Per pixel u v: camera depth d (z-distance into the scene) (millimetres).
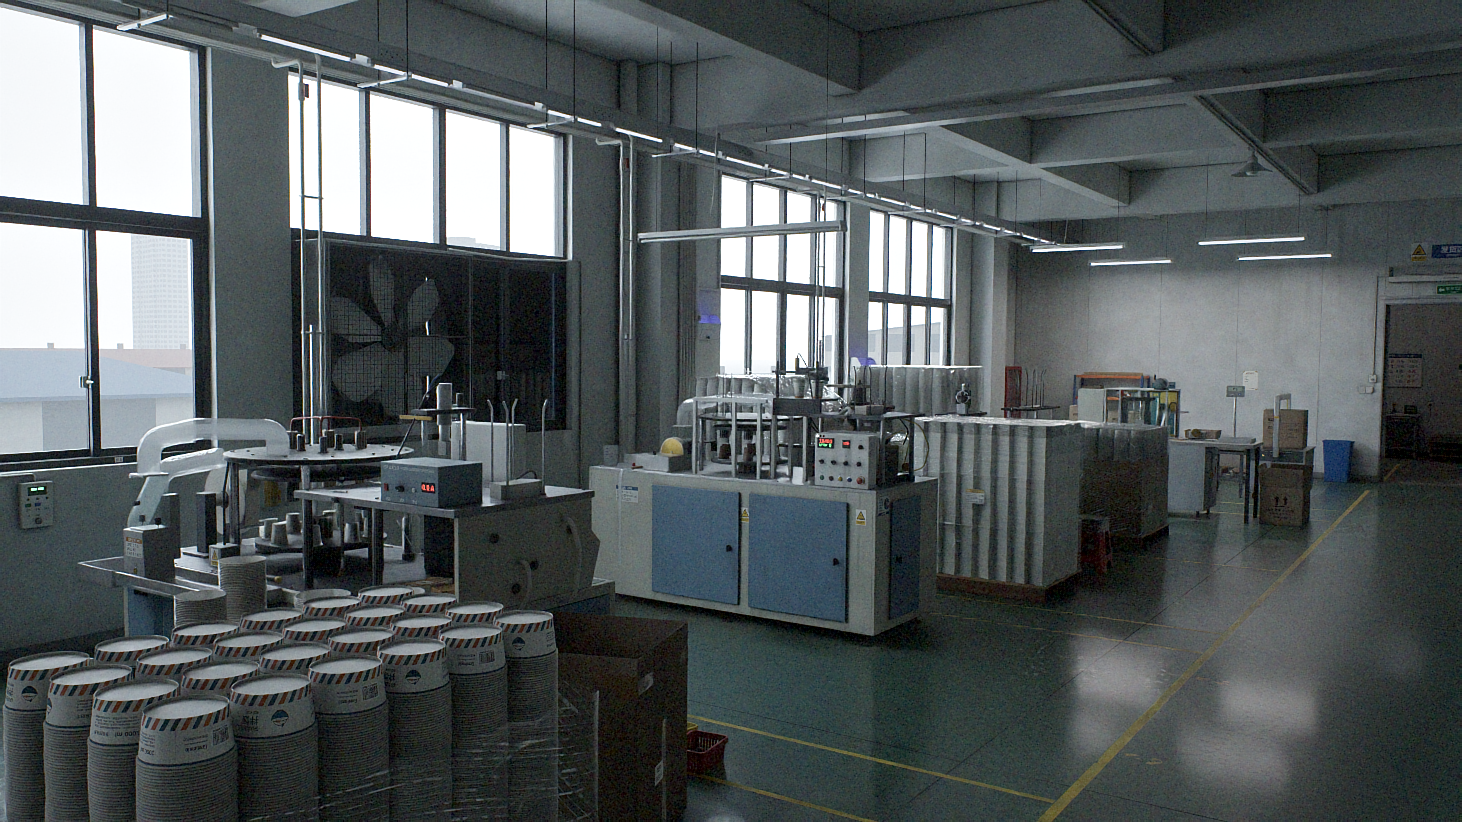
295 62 6557
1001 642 7071
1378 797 4630
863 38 9393
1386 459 20090
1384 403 16435
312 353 6668
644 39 9672
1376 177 14590
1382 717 5661
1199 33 7914
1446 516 12897
